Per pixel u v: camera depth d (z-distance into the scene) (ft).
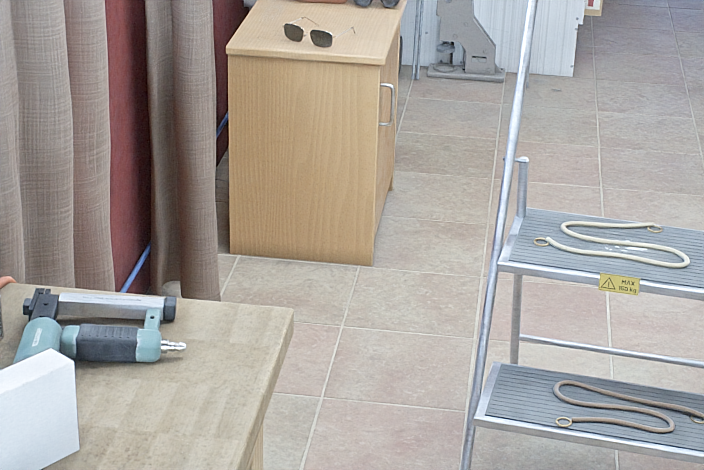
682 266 8.282
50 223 7.358
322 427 9.443
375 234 11.679
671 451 7.985
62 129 7.194
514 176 13.302
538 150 13.893
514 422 8.192
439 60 15.989
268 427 9.425
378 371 10.102
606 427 8.155
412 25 15.854
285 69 10.922
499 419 8.215
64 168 7.303
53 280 7.502
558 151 13.885
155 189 10.350
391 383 9.963
